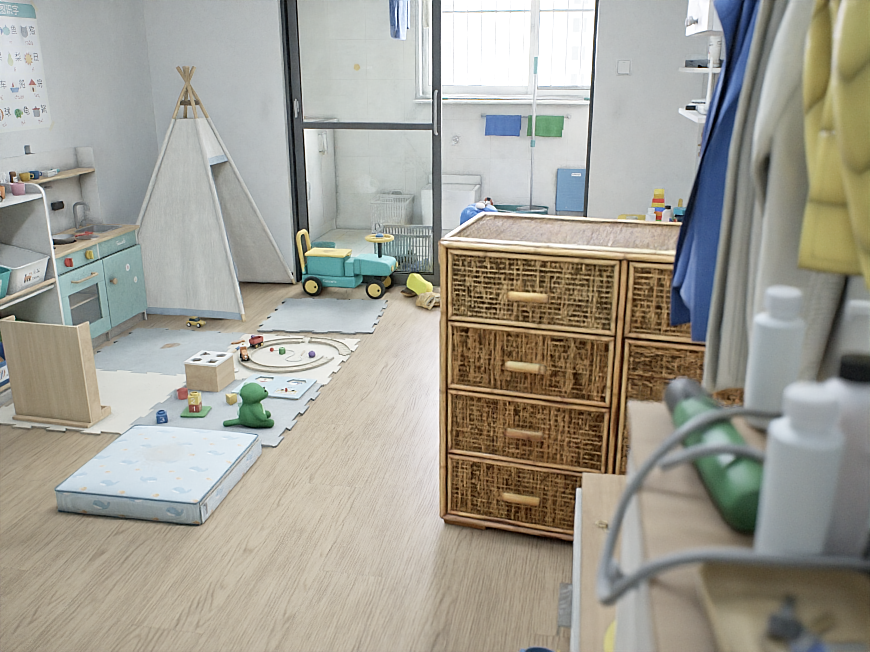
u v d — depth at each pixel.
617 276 2.050
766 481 0.601
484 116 6.256
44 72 3.926
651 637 0.582
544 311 2.146
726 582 0.600
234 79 4.792
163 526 2.441
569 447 2.241
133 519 2.479
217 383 3.398
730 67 1.443
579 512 1.722
